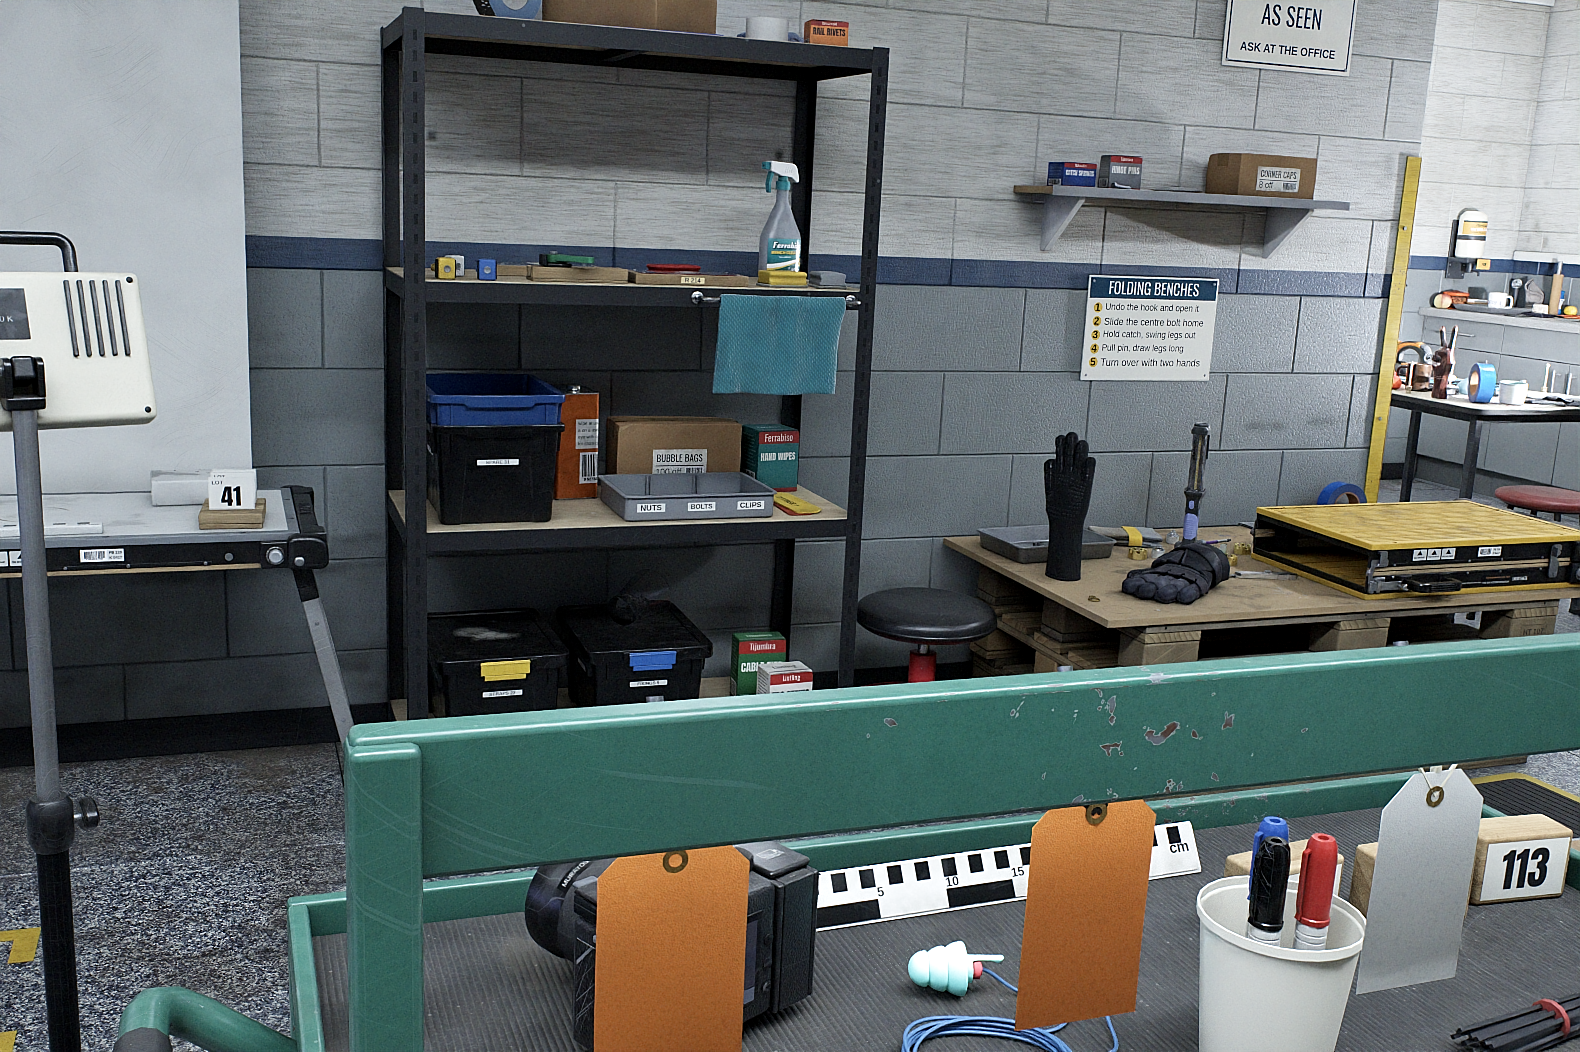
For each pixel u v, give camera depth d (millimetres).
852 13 3588
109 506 2877
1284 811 1141
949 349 3869
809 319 3157
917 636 3394
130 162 2930
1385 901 609
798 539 3837
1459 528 3687
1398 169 4236
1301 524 3676
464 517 3117
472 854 427
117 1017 2338
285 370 3318
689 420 3547
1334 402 4334
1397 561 3489
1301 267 4193
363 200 3296
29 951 2519
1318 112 4103
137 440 3044
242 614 3397
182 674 3381
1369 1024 851
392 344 3370
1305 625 3844
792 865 814
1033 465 4031
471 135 3345
